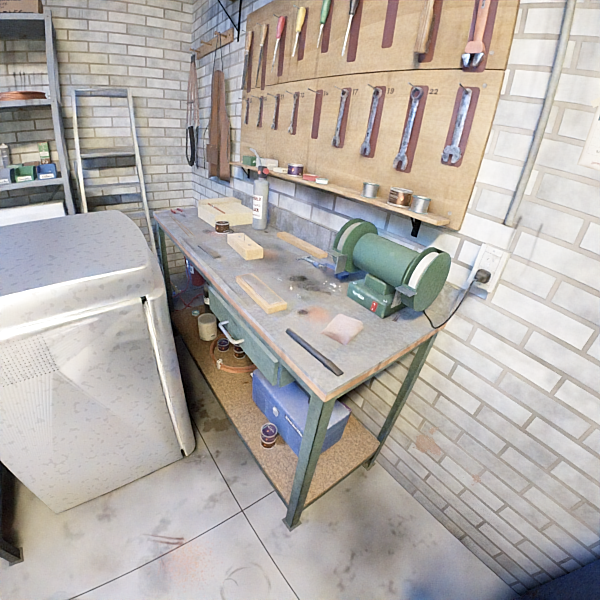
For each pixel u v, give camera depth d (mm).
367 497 1130
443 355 892
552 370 629
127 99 1770
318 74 987
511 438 746
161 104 1971
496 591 779
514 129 576
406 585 825
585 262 528
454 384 879
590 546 558
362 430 1245
